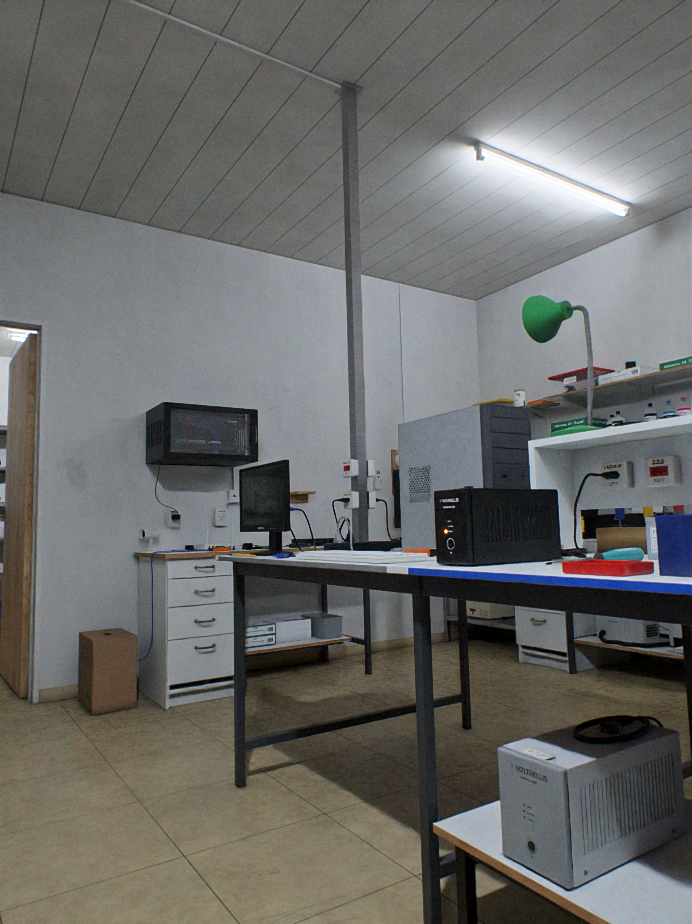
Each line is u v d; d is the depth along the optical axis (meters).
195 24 2.466
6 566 4.179
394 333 5.062
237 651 2.305
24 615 3.616
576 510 1.738
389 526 4.848
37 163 3.359
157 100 2.894
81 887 1.647
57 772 2.450
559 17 2.478
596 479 1.689
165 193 3.688
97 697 3.236
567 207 3.973
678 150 3.391
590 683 3.593
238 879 1.665
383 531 4.814
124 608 3.762
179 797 2.190
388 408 4.956
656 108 3.040
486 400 5.435
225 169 3.460
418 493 1.996
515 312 5.198
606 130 3.201
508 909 1.506
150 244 4.067
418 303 5.228
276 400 4.439
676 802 1.294
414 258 4.671
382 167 3.479
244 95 2.875
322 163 3.426
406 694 3.458
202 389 4.157
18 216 3.666
